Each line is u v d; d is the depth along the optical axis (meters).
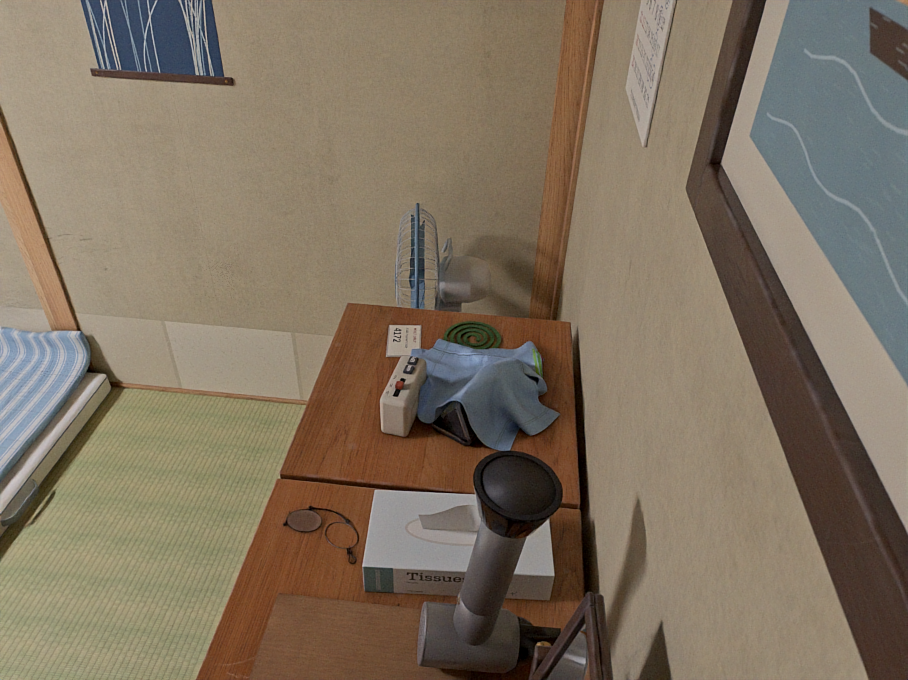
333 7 1.481
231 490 1.908
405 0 1.458
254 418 2.133
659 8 0.757
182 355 2.128
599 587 0.835
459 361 1.181
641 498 0.654
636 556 0.654
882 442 0.240
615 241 0.947
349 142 1.659
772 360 0.318
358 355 1.200
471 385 1.018
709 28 0.561
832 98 0.302
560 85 1.517
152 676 1.497
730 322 0.446
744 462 0.401
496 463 0.626
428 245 1.806
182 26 1.536
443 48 1.508
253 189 1.761
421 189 1.713
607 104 1.162
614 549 0.763
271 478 1.946
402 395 1.016
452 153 1.649
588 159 1.382
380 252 1.834
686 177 0.592
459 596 0.712
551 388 1.148
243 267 1.909
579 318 1.293
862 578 0.228
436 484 0.976
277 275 1.913
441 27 1.483
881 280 0.250
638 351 0.728
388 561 0.815
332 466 0.997
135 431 2.073
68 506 1.847
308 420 1.069
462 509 0.839
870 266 0.258
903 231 0.239
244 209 1.799
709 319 0.492
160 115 1.668
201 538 1.781
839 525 0.245
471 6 1.452
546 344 1.242
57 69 1.626
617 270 0.909
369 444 1.033
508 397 1.047
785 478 0.344
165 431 2.077
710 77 0.545
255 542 0.890
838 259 0.283
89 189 1.811
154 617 1.605
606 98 1.182
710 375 0.478
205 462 1.985
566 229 1.660
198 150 1.713
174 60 1.583
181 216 1.831
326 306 1.959
